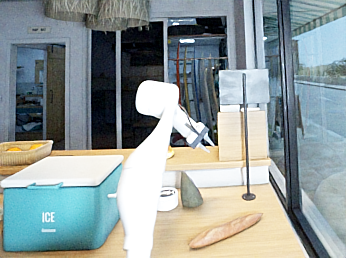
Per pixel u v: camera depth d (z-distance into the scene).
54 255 0.783
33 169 0.917
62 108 5.536
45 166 0.948
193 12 4.254
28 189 0.785
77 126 3.995
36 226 0.807
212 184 1.276
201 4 4.271
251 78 1.211
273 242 0.828
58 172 0.888
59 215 0.814
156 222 0.967
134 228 0.434
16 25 4.101
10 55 4.043
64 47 5.807
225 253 0.785
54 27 4.126
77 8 1.977
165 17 4.241
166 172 1.210
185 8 4.253
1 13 4.108
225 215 1.005
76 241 0.808
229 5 4.290
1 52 4.048
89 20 2.292
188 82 12.724
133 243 0.419
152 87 0.636
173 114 0.625
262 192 1.188
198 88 11.832
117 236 0.882
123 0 2.090
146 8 2.225
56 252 0.798
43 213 0.811
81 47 4.116
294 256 0.758
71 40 4.119
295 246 0.803
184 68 4.301
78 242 0.808
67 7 1.939
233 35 4.245
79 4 1.989
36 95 7.413
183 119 0.974
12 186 0.817
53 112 5.203
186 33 4.633
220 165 1.219
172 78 12.707
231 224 0.889
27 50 8.048
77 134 3.983
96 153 1.401
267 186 1.248
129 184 0.482
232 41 4.235
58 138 5.326
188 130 0.981
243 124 1.262
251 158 1.248
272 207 1.050
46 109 5.007
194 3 4.267
